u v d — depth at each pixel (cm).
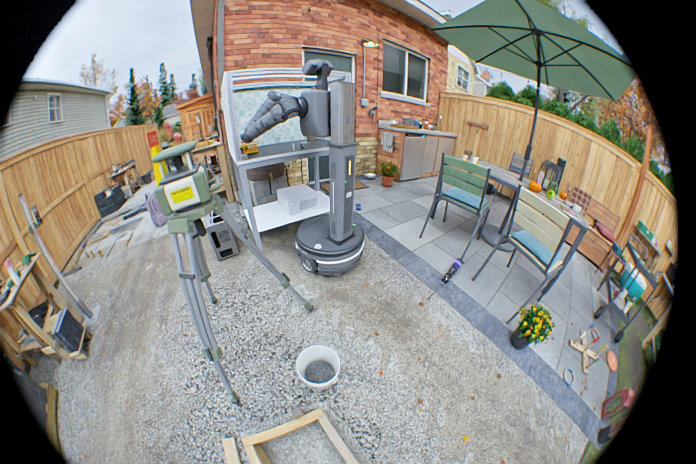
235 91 132.2
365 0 166.1
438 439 54.1
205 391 73.7
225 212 68.5
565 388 44.0
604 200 111.1
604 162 94.0
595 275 110.2
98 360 61.9
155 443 39.0
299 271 152.4
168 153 41.0
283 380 85.4
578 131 122.3
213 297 117.2
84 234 189.2
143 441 36.3
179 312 113.8
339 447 49.8
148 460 28.1
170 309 114.3
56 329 37.9
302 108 91.9
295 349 100.8
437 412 66.0
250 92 139.2
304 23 165.8
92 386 44.1
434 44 259.7
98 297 106.5
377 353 97.8
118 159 339.0
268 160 128.6
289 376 87.5
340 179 111.7
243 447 53.5
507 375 71.0
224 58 153.8
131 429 38.2
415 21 214.9
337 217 126.3
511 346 85.6
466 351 91.0
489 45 107.7
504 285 129.1
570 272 126.0
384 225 207.4
